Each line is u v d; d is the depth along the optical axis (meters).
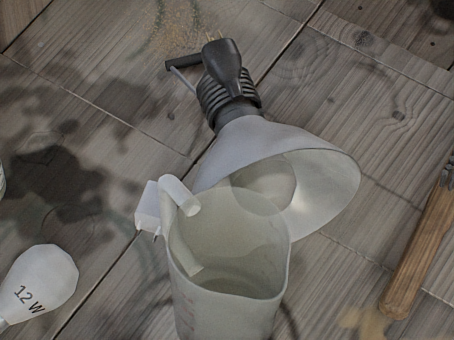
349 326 1.157
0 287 1.134
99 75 1.309
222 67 1.159
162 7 1.361
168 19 1.352
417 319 1.163
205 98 1.180
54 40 1.333
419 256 1.172
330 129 1.278
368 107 1.294
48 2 1.363
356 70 1.320
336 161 1.153
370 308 1.168
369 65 1.324
